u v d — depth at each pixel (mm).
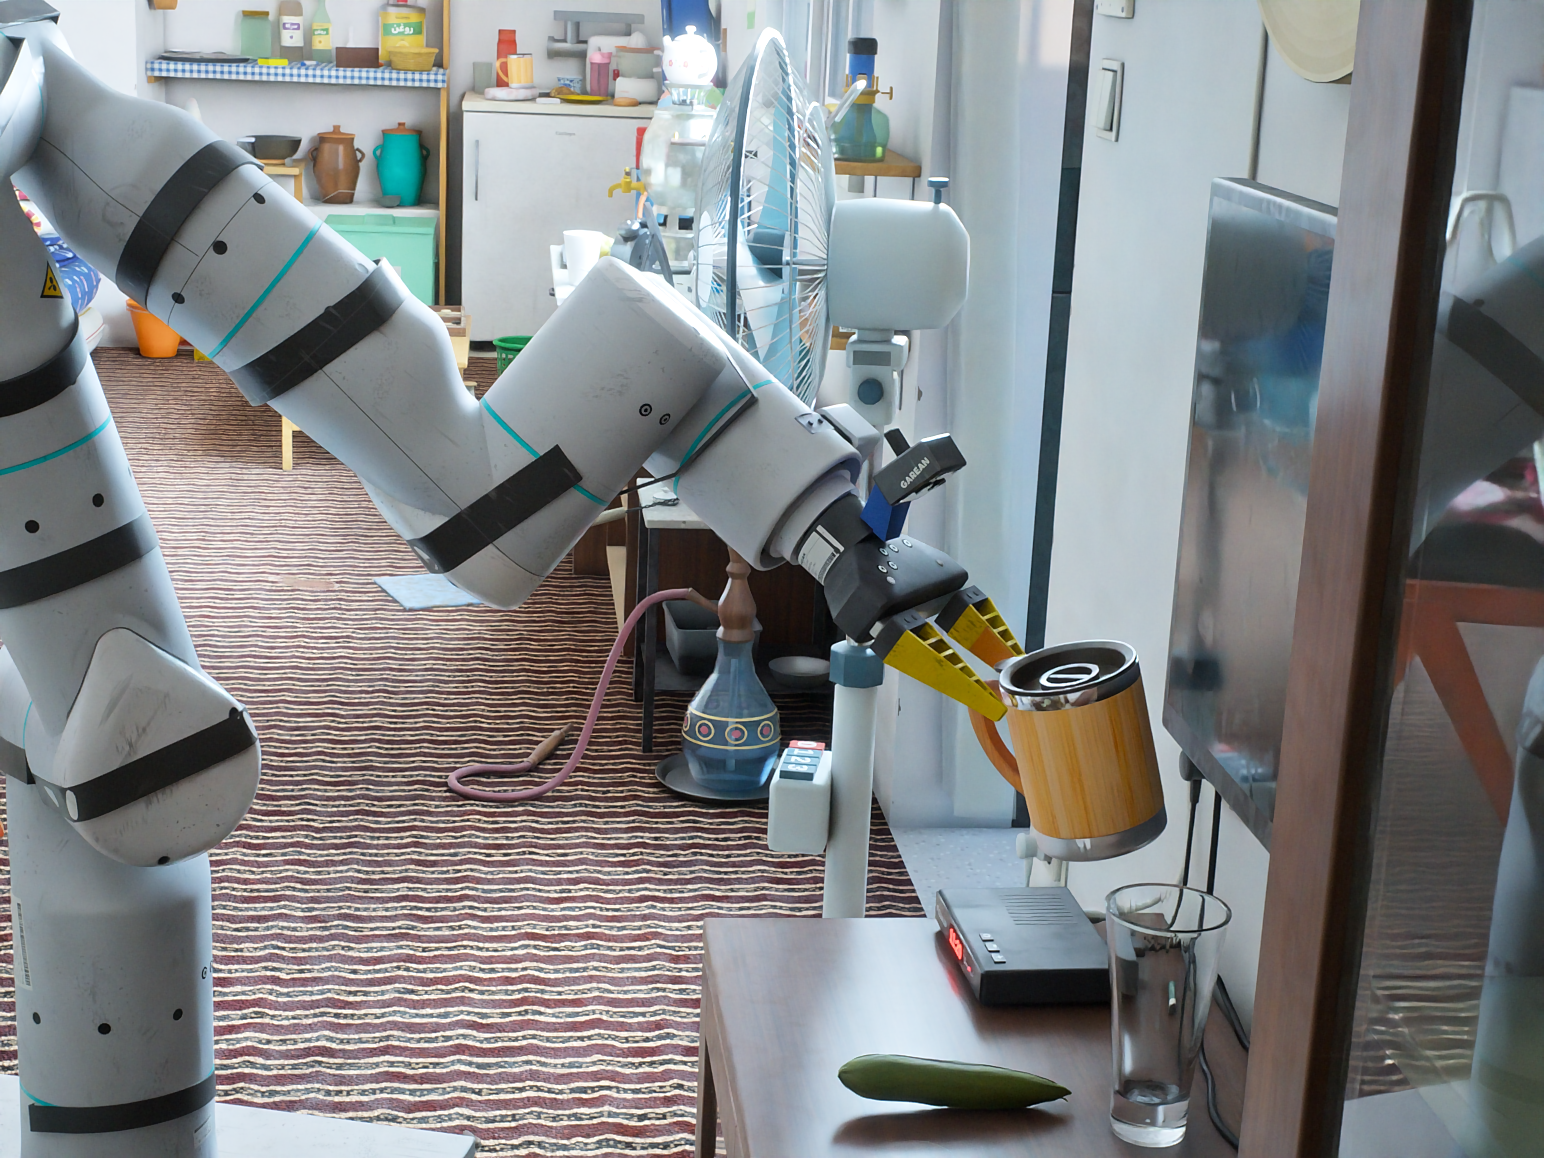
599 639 4759
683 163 5525
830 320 2237
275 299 1334
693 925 3383
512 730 4184
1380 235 674
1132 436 2369
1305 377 1539
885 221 2155
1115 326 2442
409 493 1386
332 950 3243
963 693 1403
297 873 3503
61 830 1478
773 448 1445
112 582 1355
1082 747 1387
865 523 1452
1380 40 676
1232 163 2056
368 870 3526
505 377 1409
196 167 1318
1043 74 3513
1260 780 1617
